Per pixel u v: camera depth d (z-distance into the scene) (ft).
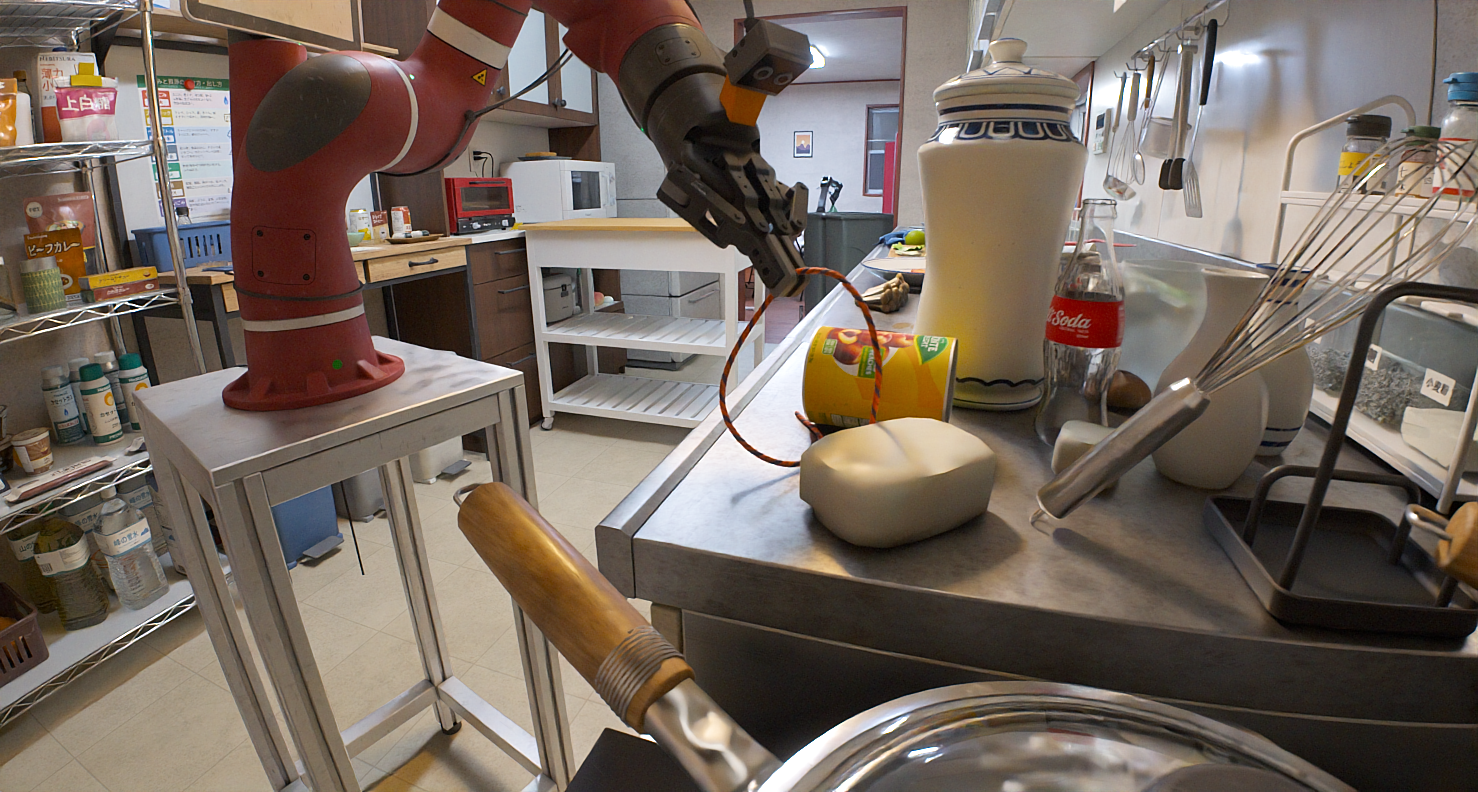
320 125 1.864
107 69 4.311
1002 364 1.557
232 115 1.927
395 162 2.233
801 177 26.259
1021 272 1.511
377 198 7.325
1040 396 1.677
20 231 3.913
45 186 4.051
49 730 3.344
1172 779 0.287
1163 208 3.908
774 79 1.282
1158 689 0.825
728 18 11.840
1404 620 0.709
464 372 2.451
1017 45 1.472
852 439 1.126
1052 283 1.560
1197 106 3.368
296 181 1.896
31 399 4.118
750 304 18.351
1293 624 0.774
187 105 5.051
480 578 5.416
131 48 4.467
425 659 3.604
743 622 1.031
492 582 5.363
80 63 3.408
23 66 3.684
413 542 3.381
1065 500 1.010
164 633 4.467
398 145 2.152
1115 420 1.553
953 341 1.367
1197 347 1.160
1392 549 0.860
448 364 2.570
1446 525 0.560
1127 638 0.821
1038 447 1.397
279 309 2.039
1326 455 0.742
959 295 1.583
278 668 1.772
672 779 0.875
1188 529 1.034
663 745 0.542
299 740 1.851
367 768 3.470
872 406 1.208
